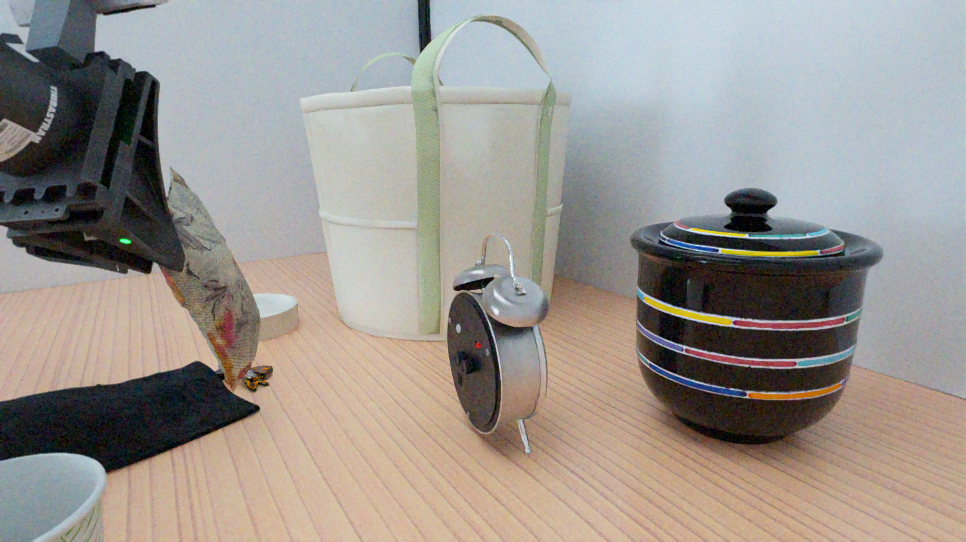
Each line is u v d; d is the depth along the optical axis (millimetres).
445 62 1198
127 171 308
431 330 672
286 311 712
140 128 318
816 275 366
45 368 621
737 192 437
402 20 1212
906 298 539
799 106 596
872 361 572
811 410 402
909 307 538
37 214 287
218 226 1093
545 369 415
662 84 739
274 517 370
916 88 508
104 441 436
